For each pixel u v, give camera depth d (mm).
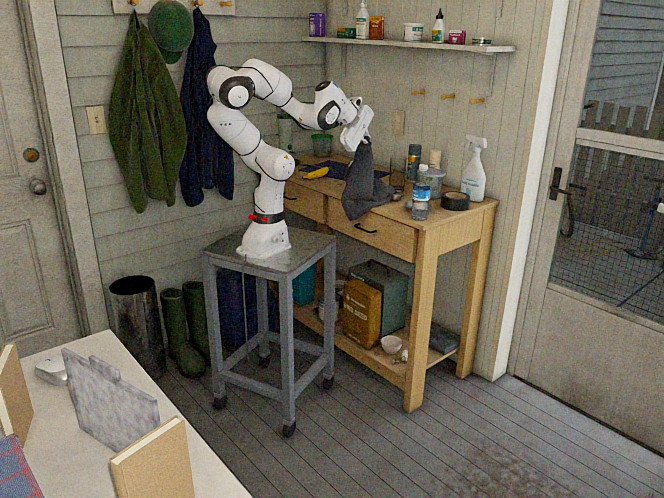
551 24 1899
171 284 2650
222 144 2497
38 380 1051
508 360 2568
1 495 720
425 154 2488
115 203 2333
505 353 2524
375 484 1954
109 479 827
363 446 2131
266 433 2189
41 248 2303
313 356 2702
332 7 2712
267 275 1906
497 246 2307
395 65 2490
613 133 1940
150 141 2221
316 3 2699
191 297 2573
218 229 2733
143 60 2118
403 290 2536
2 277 2233
